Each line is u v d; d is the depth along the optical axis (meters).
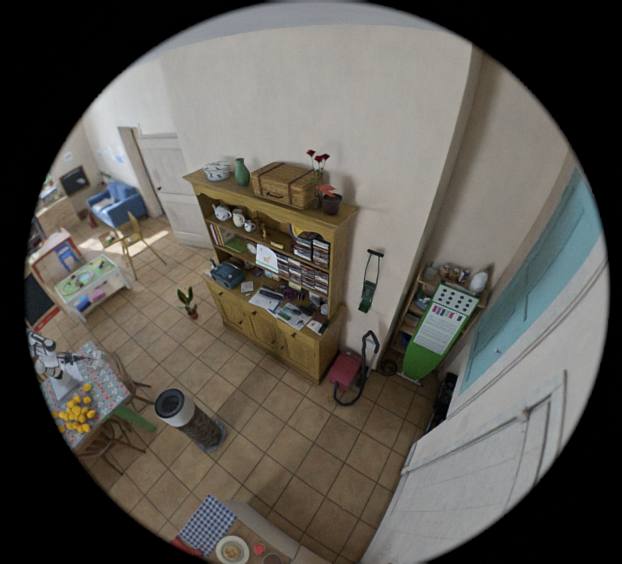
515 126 1.412
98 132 4.496
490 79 1.315
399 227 1.648
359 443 2.422
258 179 1.656
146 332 3.317
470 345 2.052
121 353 3.081
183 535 1.226
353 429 2.516
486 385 1.334
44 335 3.209
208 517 1.321
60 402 1.856
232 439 2.439
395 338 3.180
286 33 1.215
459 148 1.700
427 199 1.433
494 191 1.743
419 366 2.644
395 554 1.203
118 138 4.183
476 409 1.355
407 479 1.959
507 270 1.967
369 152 1.444
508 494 0.661
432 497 1.274
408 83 1.109
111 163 5.003
